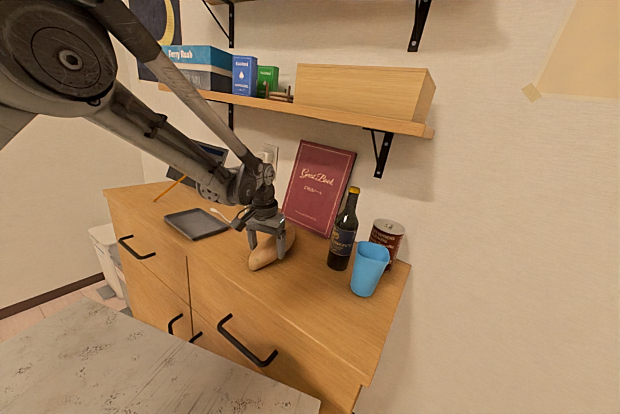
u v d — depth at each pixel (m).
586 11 0.347
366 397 0.817
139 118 0.167
